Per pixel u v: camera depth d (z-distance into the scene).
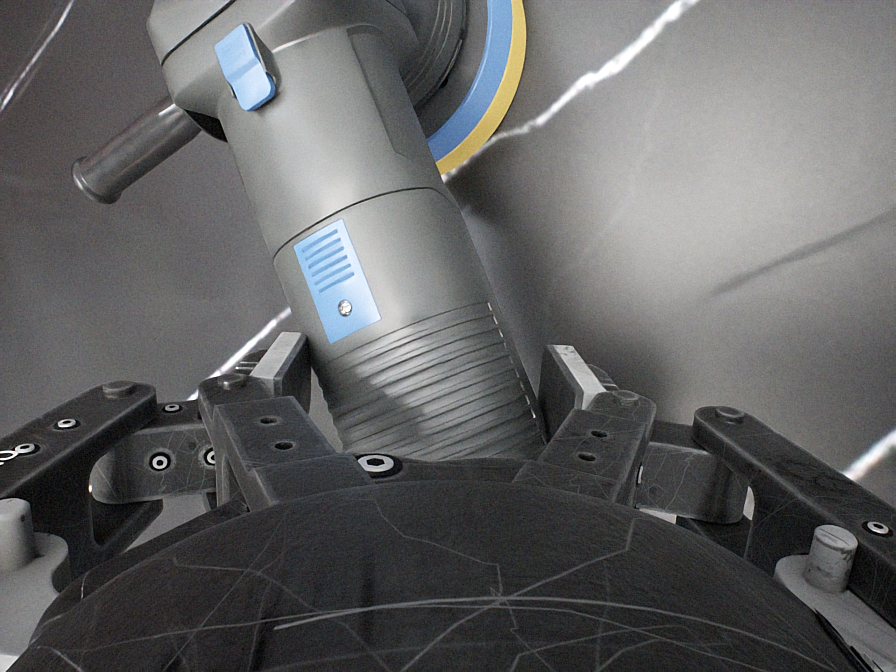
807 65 0.208
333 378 0.157
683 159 0.224
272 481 0.075
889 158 0.200
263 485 0.074
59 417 0.105
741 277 0.219
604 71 0.233
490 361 0.153
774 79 0.212
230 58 0.154
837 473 0.103
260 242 0.301
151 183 0.327
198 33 0.161
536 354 0.251
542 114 0.244
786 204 0.213
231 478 0.102
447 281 0.152
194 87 0.164
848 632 0.078
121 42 0.329
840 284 0.208
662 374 0.232
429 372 0.147
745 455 0.108
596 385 0.139
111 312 0.345
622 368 0.238
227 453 0.095
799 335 0.213
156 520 0.341
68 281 0.357
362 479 0.076
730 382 0.223
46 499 0.090
